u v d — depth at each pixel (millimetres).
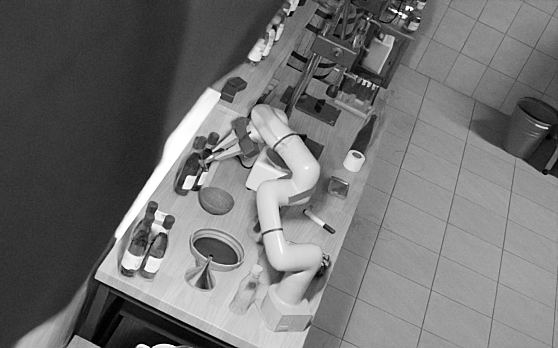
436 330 5300
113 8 158
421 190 6301
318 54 4177
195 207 3822
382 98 5947
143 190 197
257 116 3473
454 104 7358
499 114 7499
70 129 152
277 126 3424
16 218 141
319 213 4074
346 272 5410
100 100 162
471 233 6131
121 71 168
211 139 3779
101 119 166
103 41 155
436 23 7360
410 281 5547
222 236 3719
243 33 277
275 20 4045
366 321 5159
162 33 178
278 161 3981
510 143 7057
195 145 3875
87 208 174
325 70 5036
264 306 3483
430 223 6055
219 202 3867
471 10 7263
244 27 258
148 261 3380
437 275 5677
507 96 7473
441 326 5340
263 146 4088
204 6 209
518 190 6735
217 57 238
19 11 131
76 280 206
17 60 131
